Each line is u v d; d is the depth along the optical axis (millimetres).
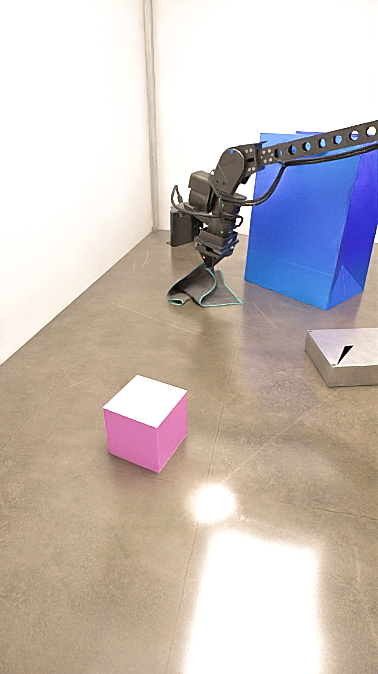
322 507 448
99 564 390
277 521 432
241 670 317
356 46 1112
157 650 328
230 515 438
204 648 330
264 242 965
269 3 1107
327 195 810
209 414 584
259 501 454
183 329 811
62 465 499
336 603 360
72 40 806
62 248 857
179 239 1301
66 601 361
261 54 1167
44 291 806
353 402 610
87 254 976
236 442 535
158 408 479
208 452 519
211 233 874
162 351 737
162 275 1077
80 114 869
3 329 692
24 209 713
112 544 409
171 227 1273
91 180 954
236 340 773
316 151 721
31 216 735
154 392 506
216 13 1143
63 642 333
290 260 923
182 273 1091
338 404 605
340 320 849
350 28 1096
